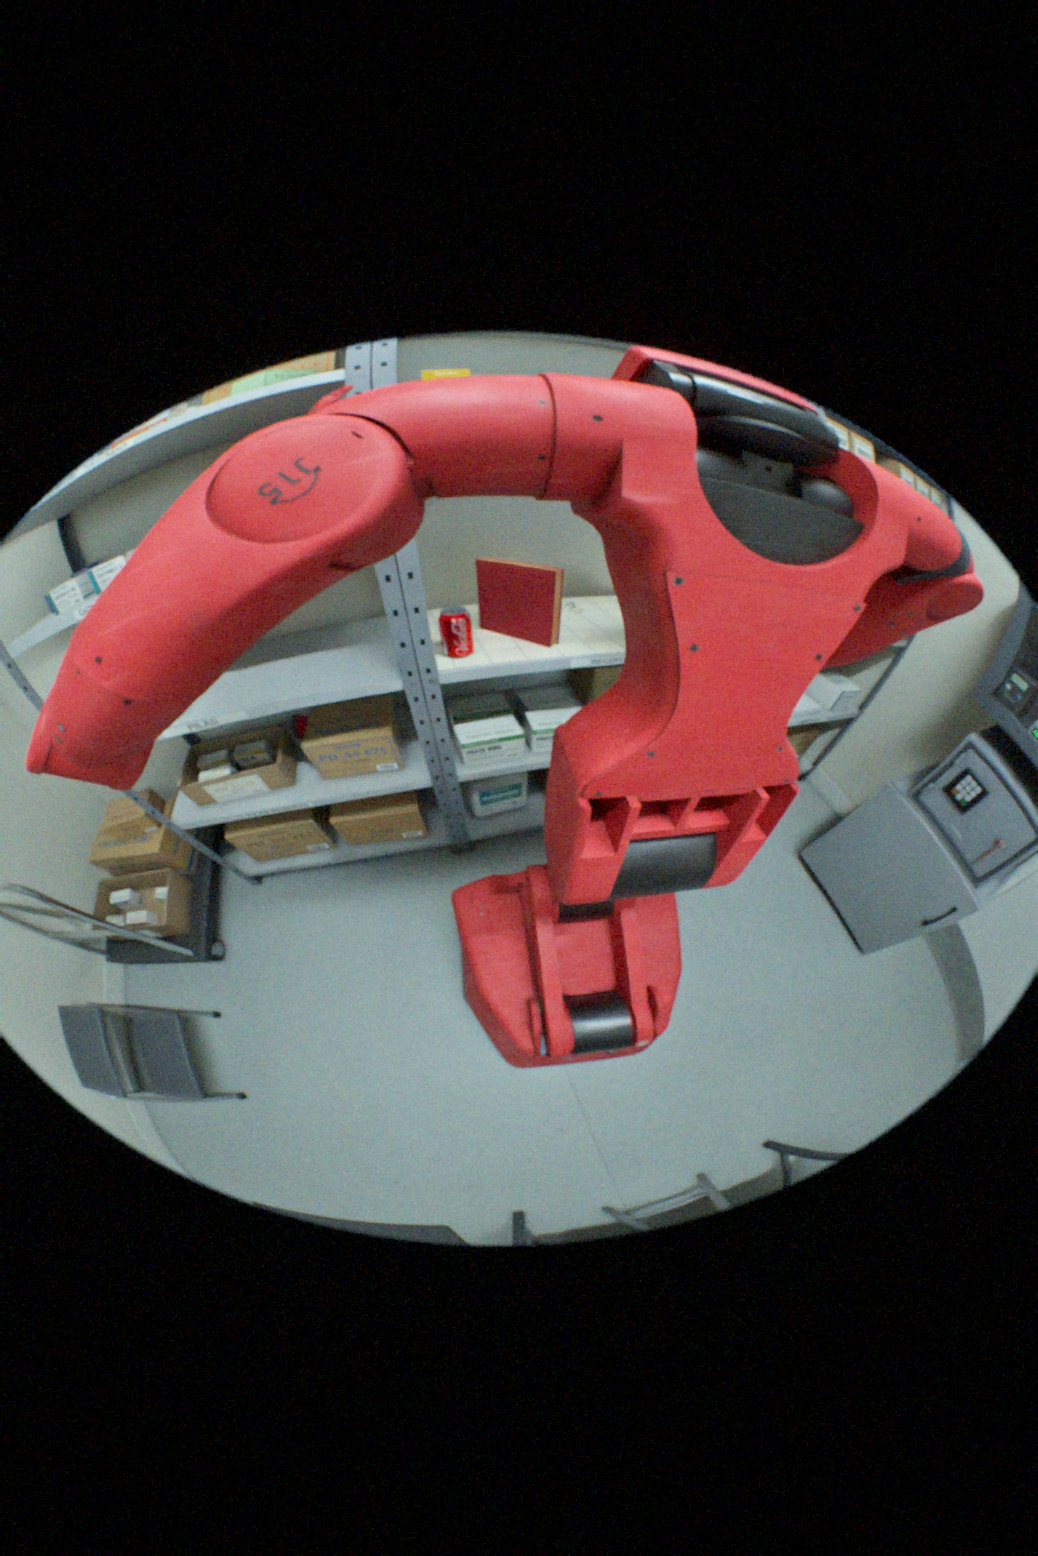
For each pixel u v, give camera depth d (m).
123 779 0.228
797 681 0.222
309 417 0.086
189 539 0.112
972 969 0.725
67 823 1.042
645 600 0.202
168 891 1.025
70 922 0.899
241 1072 0.847
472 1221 0.445
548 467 0.129
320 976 1.122
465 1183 0.603
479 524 0.815
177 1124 0.610
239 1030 0.959
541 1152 0.697
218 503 0.109
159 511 0.528
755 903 1.255
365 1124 0.762
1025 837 0.447
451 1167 0.655
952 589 0.157
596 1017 0.665
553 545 0.904
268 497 0.112
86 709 0.147
